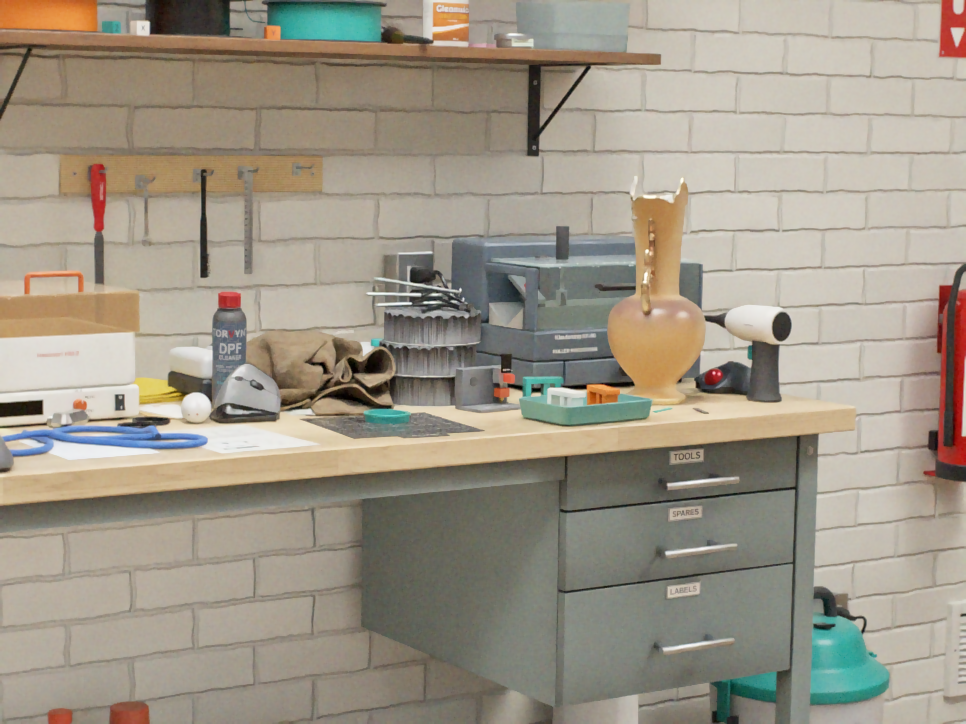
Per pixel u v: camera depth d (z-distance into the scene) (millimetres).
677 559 3240
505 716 3919
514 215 3817
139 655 3508
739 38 4051
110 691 3487
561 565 3136
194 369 3225
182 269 3479
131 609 3492
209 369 3209
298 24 3350
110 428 2937
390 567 3555
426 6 3526
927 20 4305
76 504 2707
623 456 3164
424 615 3470
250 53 3352
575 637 3151
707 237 4058
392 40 3480
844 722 3815
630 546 3188
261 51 3251
